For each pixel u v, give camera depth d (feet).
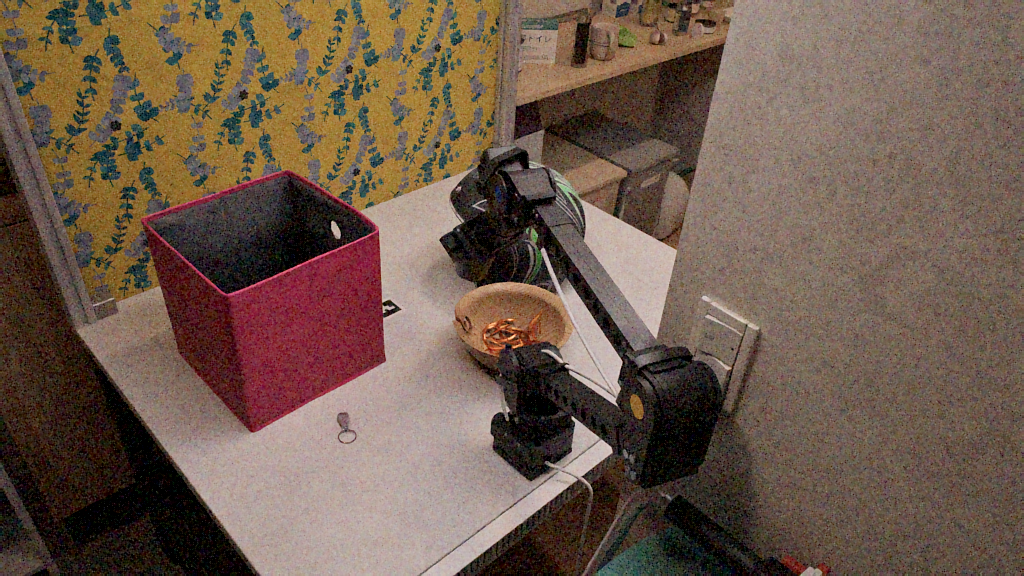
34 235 4.491
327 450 3.902
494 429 3.868
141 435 5.184
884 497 2.364
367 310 4.155
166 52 4.254
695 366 2.524
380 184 5.858
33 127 3.963
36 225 4.087
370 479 3.768
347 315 4.057
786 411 2.529
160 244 3.777
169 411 4.054
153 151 4.475
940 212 1.911
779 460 2.635
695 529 2.776
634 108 10.631
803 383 2.432
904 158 1.927
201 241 4.192
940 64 1.783
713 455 2.877
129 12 4.021
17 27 3.701
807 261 2.252
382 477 3.783
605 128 9.492
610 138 9.262
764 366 2.526
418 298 4.986
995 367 1.954
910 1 1.780
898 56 1.846
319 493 3.682
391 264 5.282
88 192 4.324
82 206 4.338
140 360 4.358
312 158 5.295
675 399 2.436
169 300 4.060
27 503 6.412
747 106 2.207
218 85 4.560
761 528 2.831
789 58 2.056
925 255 1.980
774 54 2.084
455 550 3.482
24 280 4.580
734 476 2.834
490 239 3.784
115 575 5.929
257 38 4.589
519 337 4.661
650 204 9.372
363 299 4.089
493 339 4.608
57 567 5.827
